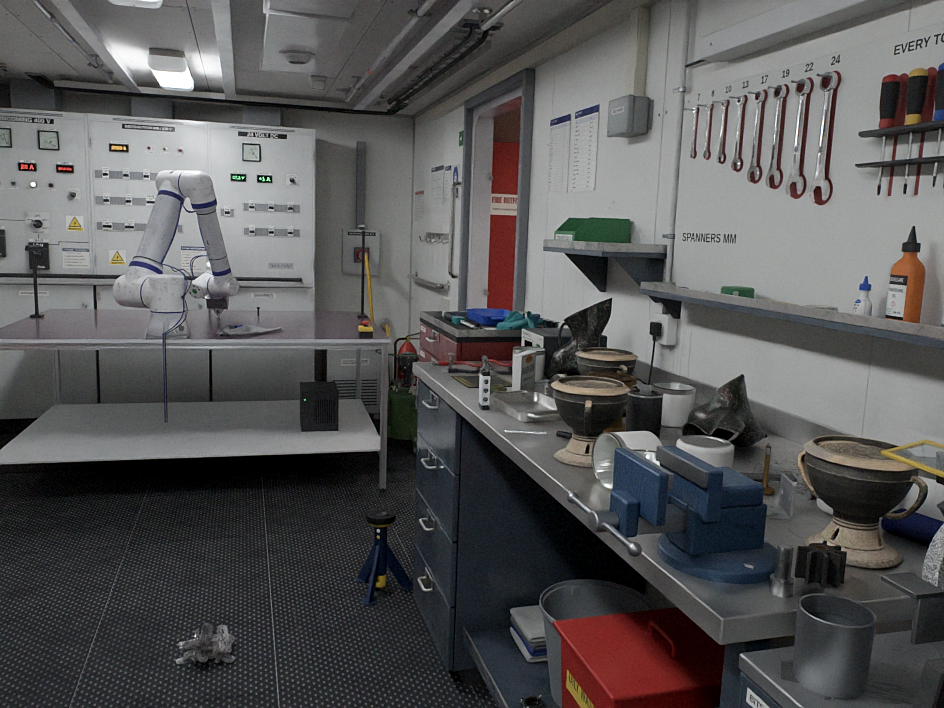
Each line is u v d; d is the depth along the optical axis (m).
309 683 2.383
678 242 2.278
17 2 3.088
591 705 1.623
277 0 2.565
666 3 2.365
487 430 1.877
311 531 3.562
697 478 1.053
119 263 4.953
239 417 4.659
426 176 5.477
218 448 4.010
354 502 3.953
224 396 5.260
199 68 4.307
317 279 5.813
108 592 2.914
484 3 2.876
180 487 4.081
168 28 3.423
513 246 4.792
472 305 4.463
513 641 2.312
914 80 1.425
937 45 1.424
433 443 2.514
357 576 3.102
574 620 1.795
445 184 4.949
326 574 3.128
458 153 4.661
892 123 1.494
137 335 3.809
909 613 1.043
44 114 4.709
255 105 5.138
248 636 2.640
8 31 3.588
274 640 2.622
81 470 4.298
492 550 2.338
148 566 3.144
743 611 0.979
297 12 2.705
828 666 0.866
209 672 2.422
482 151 4.339
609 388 1.588
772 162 1.852
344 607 2.864
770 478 1.498
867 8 1.559
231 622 2.728
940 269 1.423
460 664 2.368
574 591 2.139
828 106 1.672
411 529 3.625
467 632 2.304
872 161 1.574
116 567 3.124
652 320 2.466
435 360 3.069
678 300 2.070
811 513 1.341
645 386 1.694
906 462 0.870
